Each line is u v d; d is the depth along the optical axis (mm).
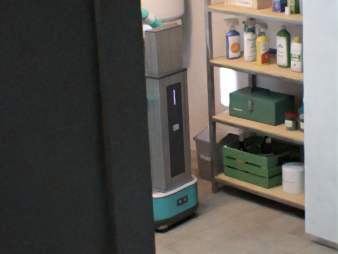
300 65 5564
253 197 6115
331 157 5139
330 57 4987
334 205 5202
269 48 6014
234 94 5973
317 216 5312
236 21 5915
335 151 5109
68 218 1389
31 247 1351
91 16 1353
